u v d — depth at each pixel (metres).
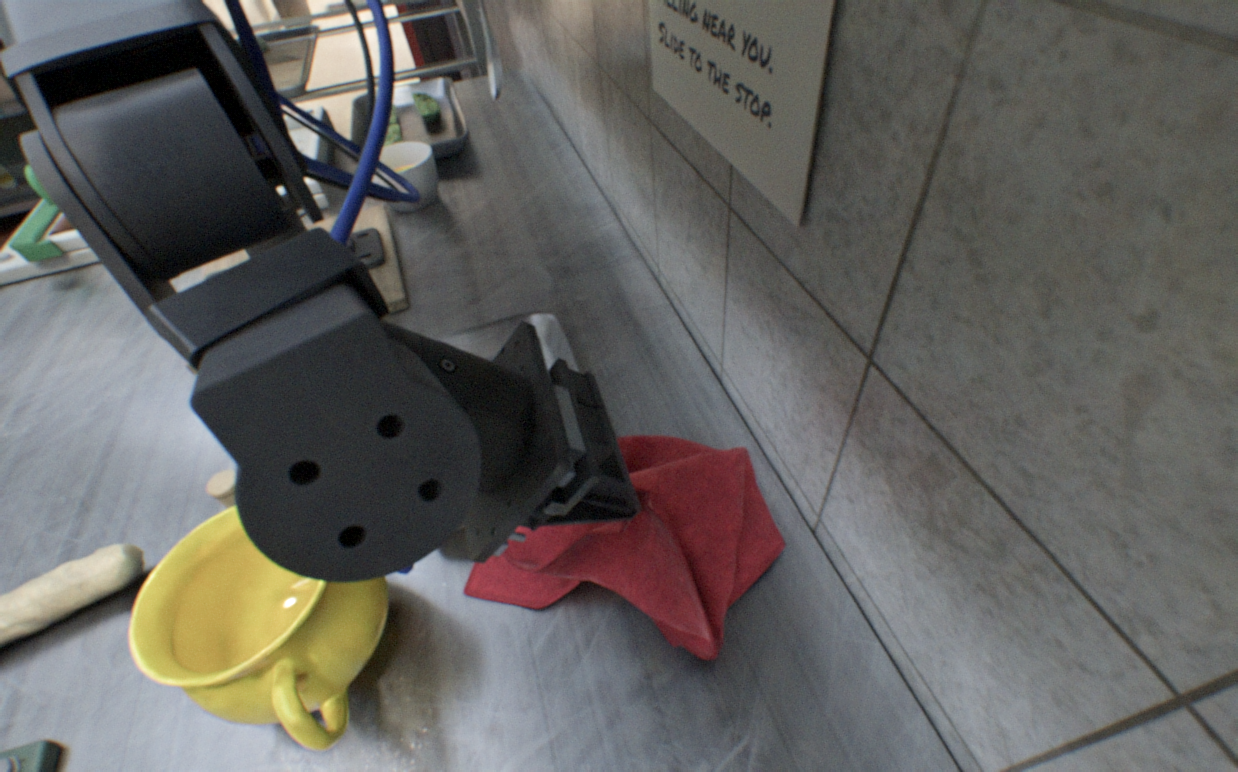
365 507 0.150
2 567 0.423
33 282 0.701
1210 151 0.122
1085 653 0.195
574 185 0.740
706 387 0.482
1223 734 0.156
